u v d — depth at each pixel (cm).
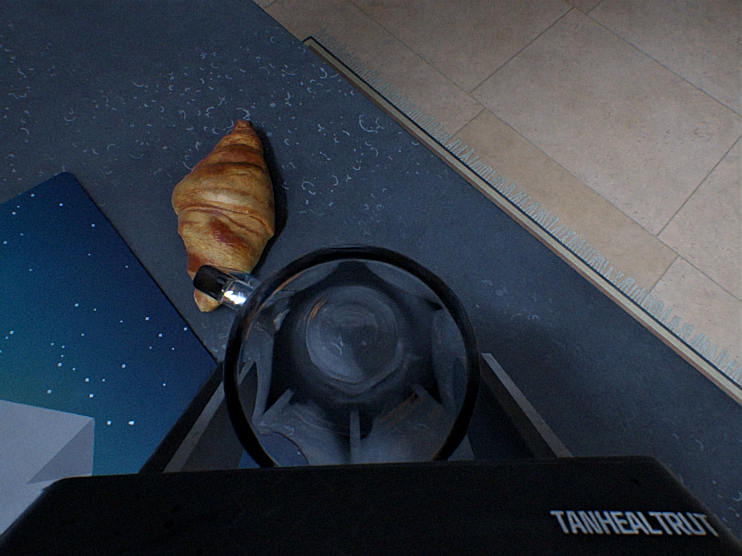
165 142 30.9
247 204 25.6
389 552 5.0
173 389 24.6
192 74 33.4
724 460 25.5
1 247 27.1
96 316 25.9
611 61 145.6
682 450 25.5
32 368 24.6
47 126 30.8
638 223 123.0
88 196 28.7
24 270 26.6
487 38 146.0
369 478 6.1
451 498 5.7
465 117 133.1
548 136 132.4
